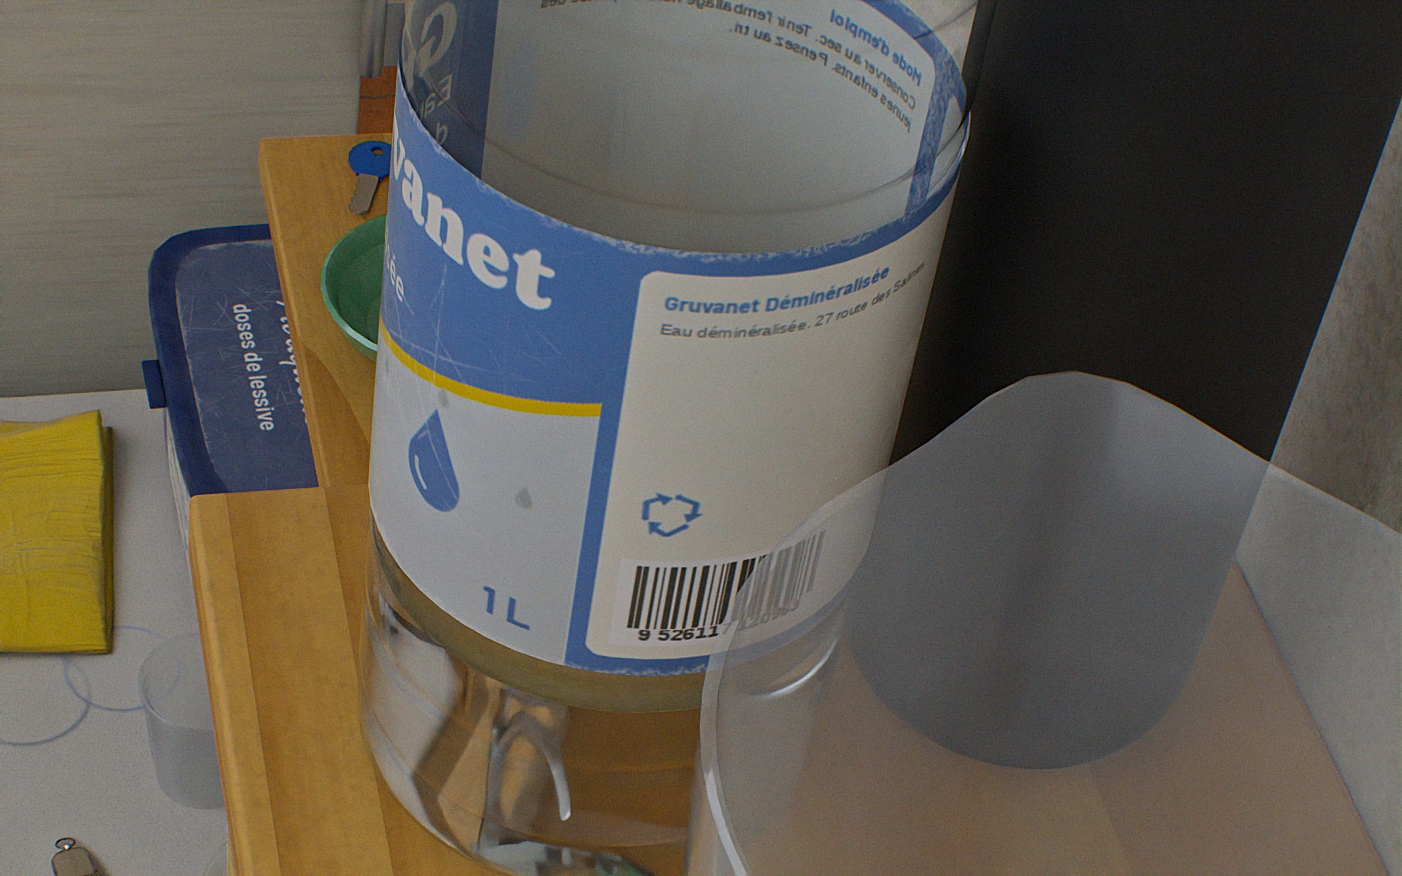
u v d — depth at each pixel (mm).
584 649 440
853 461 428
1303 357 458
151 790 1379
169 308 1451
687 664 443
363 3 1492
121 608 1463
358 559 542
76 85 1511
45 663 1431
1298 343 450
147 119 1536
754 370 399
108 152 1548
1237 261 425
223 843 1361
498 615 441
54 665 1430
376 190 1179
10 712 1405
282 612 530
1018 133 427
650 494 415
